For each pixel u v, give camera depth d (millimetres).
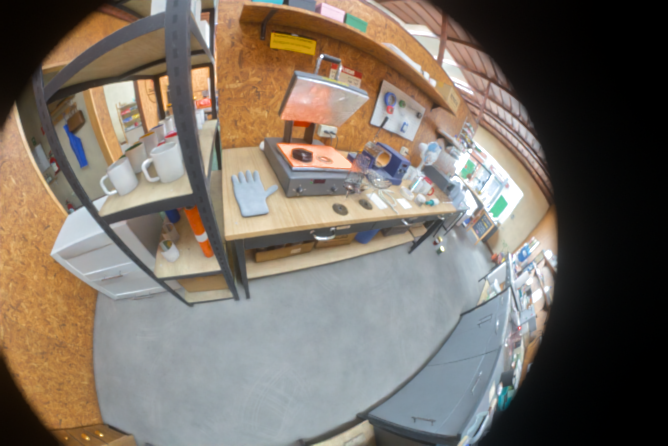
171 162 353
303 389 779
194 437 477
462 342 519
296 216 545
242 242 577
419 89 504
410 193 743
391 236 1379
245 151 842
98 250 564
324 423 603
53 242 494
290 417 650
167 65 125
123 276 793
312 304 1150
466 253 1598
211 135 637
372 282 1270
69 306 566
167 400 624
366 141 956
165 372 753
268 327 1038
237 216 529
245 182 617
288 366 879
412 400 414
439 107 562
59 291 495
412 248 1430
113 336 799
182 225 849
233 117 716
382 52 295
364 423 472
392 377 754
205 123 803
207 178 410
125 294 967
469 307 991
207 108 2365
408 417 296
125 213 342
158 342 874
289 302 1154
